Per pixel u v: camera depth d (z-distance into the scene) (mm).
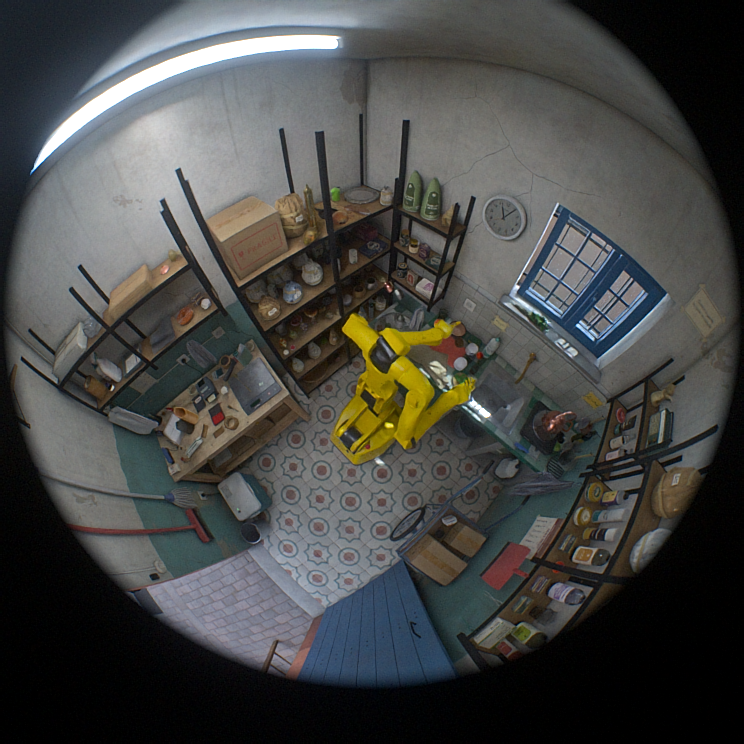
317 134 800
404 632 428
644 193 425
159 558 424
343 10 217
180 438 1223
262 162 1033
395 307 2320
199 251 1073
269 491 1714
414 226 1613
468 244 1360
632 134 328
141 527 496
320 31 324
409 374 953
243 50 269
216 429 1327
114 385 812
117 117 324
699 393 288
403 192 1436
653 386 636
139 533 449
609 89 213
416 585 1149
